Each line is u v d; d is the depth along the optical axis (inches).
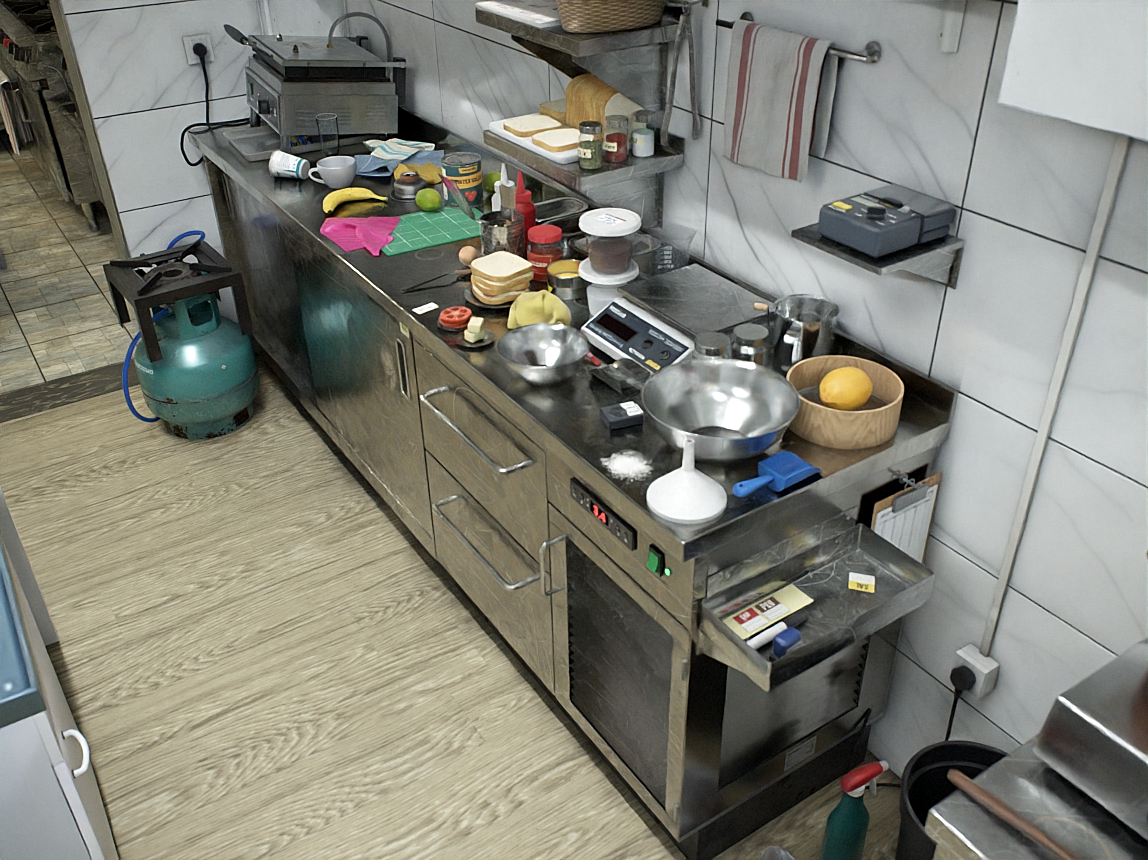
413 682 95.57
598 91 83.45
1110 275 56.55
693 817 74.17
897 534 70.91
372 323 96.20
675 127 84.03
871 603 65.51
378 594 105.87
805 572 67.59
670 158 83.44
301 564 110.12
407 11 118.45
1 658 56.73
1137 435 58.14
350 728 91.13
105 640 101.03
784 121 69.96
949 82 61.27
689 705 67.26
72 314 162.35
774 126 70.62
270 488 121.94
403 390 94.79
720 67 77.39
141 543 113.66
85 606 105.22
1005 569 68.69
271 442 130.34
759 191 77.95
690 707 67.43
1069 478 62.75
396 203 105.53
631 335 75.88
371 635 100.87
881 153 67.11
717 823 77.44
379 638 100.50
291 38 124.24
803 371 70.90
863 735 84.70
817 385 72.13
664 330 74.84
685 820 73.72
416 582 107.33
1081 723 45.77
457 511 92.29
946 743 71.00
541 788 85.41
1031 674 70.14
